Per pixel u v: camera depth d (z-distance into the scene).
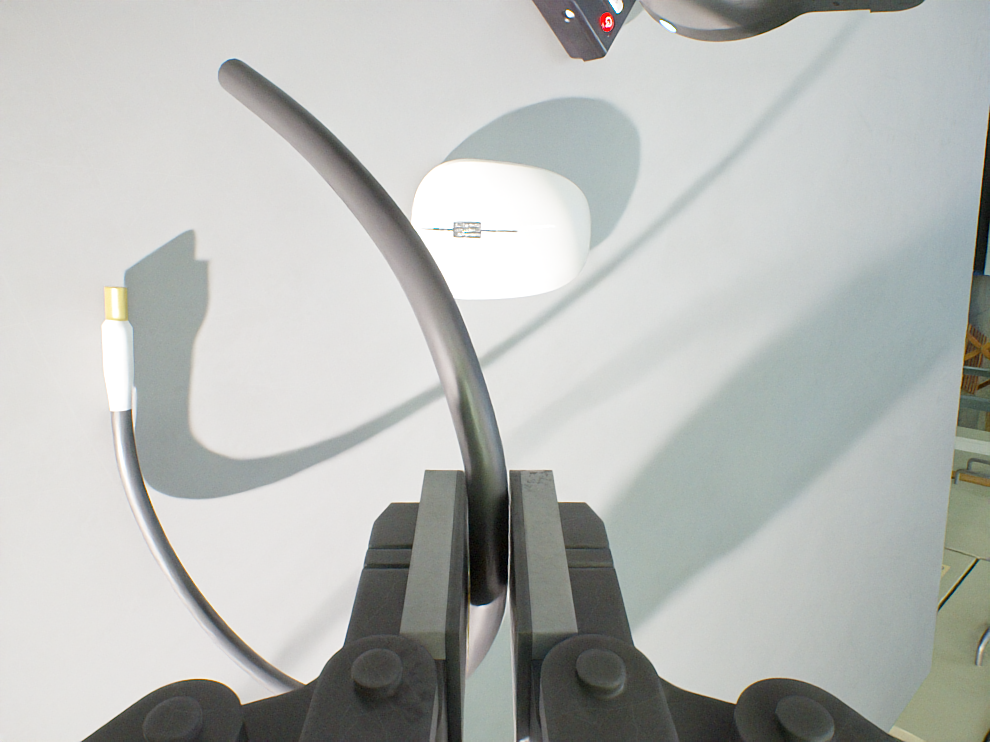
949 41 0.668
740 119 0.449
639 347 0.413
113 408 0.221
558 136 0.344
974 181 0.780
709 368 0.468
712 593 0.517
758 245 0.487
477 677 0.362
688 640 0.503
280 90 0.122
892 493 0.751
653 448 0.438
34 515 0.218
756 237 0.483
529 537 0.095
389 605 0.089
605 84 0.360
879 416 0.691
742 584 0.547
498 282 0.306
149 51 0.220
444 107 0.297
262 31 0.242
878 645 0.796
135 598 0.242
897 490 0.760
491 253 0.300
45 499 0.219
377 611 0.088
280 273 0.259
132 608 0.242
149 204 0.226
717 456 0.492
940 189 0.711
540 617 0.082
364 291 0.284
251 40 0.240
